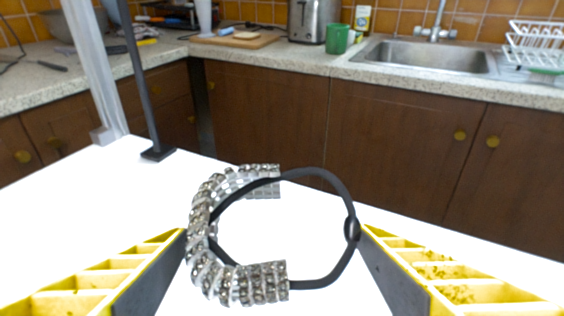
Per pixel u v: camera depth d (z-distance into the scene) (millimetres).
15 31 1209
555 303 70
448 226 1082
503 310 68
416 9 1323
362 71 947
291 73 1088
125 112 1060
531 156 854
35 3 1244
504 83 837
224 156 1462
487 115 861
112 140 764
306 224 525
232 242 491
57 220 534
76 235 504
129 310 81
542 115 801
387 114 990
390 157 1057
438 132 942
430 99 911
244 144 1361
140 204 569
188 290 419
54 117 864
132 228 518
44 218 538
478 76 877
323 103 1085
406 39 1318
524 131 833
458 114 891
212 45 1235
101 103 739
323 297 410
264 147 1312
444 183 1014
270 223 527
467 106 874
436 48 1233
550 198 881
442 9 1203
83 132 945
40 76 894
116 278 90
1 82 849
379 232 131
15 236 503
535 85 820
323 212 551
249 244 488
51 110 853
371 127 1038
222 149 1451
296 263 457
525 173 881
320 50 1161
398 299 93
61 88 844
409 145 1005
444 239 496
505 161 891
